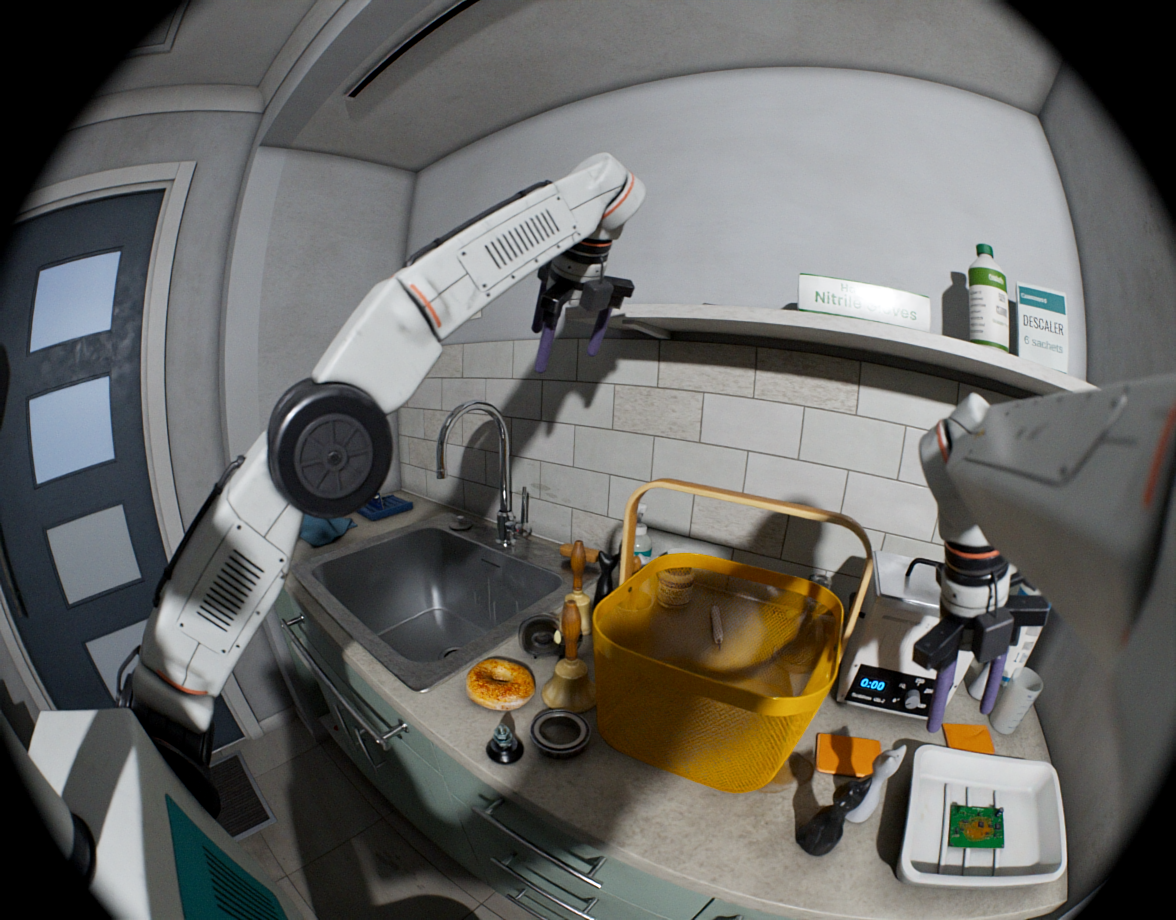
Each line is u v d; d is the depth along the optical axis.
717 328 0.674
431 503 1.319
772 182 0.605
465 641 1.036
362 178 0.956
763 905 0.234
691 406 0.815
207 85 0.326
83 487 0.508
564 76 0.633
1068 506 0.055
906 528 0.623
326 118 0.612
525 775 0.409
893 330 0.429
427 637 1.031
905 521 0.623
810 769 0.397
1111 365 0.236
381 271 1.160
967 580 0.219
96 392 0.516
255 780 0.893
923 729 0.410
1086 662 0.242
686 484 0.459
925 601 0.415
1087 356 0.312
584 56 0.550
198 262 0.707
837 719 0.475
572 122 0.779
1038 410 0.106
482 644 0.651
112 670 0.571
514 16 0.392
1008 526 0.107
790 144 0.554
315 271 0.958
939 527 0.239
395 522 1.140
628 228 0.794
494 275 0.327
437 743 0.462
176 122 0.343
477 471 1.192
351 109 0.613
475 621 1.107
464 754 0.428
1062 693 0.279
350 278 1.071
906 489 0.612
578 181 0.346
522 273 0.345
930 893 0.162
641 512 0.840
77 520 0.494
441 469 0.834
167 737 0.179
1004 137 0.258
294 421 0.239
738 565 0.582
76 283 0.314
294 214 0.818
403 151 0.932
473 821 0.555
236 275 0.738
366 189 0.988
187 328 0.755
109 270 0.423
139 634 0.709
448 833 0.688
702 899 0.303
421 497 1.372
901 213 0.487
